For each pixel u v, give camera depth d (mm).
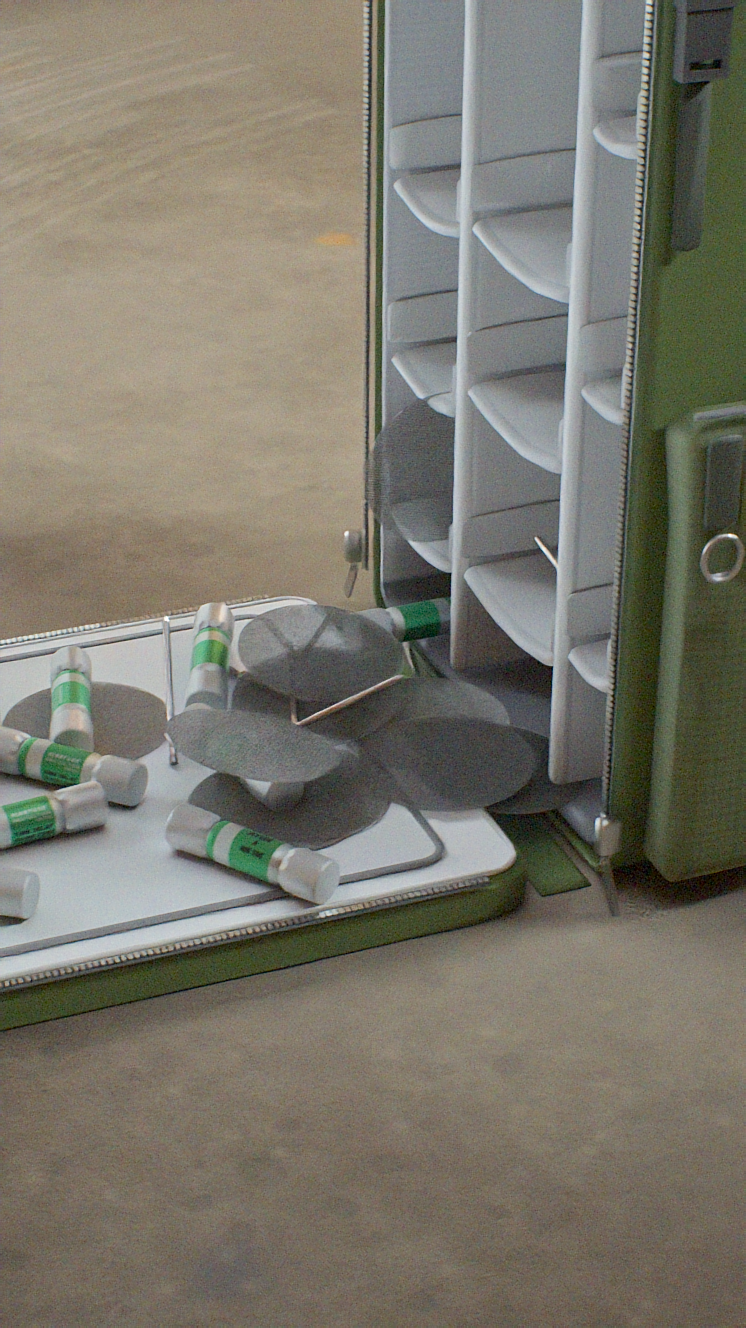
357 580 959
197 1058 714
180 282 1218
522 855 799
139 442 1063
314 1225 655
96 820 777
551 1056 715
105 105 1452
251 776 773
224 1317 627
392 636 865
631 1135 686
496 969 750
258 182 1341
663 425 710
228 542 985
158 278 1223
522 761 823
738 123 676
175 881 759
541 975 748
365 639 862
